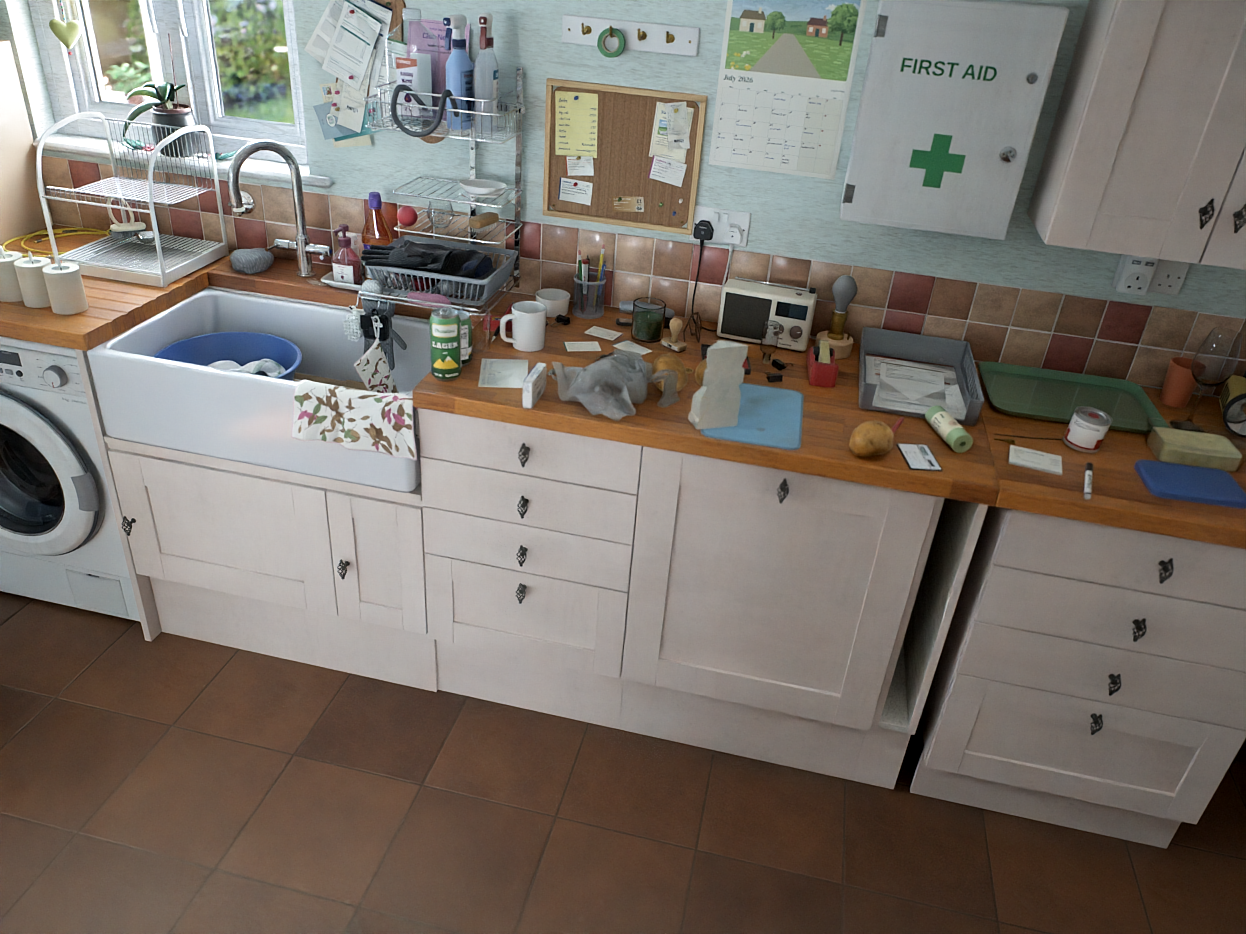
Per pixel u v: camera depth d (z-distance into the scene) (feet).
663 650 7.296
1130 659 6.398
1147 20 5.657
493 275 7.409
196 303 8.107
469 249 8.217
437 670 8.162
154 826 6.884
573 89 7.348
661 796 7.445
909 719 7.202
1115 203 6.202
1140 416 6.985
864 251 7.490
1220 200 6.035
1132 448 6.530
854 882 6.894
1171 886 7.058
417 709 8.061
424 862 6.784
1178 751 6.706
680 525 6.699
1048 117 6.749
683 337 7.694
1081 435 6.375
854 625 6.787
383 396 6.668
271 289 8.160
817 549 6.545
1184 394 7.109
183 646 8.522
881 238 7.413
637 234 7.831
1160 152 6.002
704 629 7.107
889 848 7.173
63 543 8.174
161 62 8.366
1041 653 6.530
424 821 7.086
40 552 8.302
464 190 7.977
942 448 6.330
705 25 6.951
